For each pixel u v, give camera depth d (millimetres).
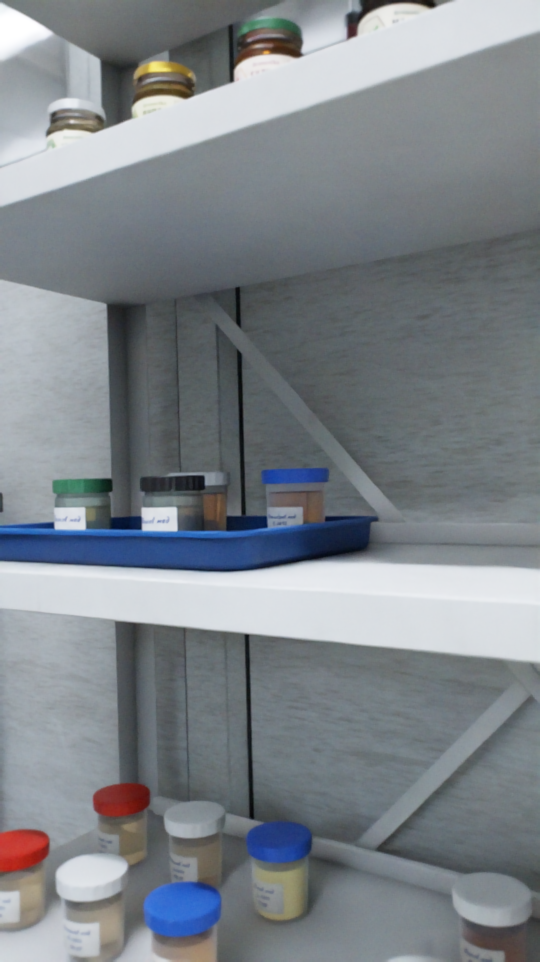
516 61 441
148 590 567
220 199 643
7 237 726
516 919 629
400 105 489
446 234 752
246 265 841
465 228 735
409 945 708
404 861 821
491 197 655
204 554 597
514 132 532
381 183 618
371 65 465
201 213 675
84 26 929
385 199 653
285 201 652
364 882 821
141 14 909
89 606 599
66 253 781
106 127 1012
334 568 599
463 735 796
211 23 930
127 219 686
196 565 603
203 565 599
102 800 866
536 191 644
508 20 421
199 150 548
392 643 463
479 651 435
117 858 730
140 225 702
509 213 697
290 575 562
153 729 1017
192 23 929
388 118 507
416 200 658
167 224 702
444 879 794
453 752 802
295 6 3953
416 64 450
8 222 685
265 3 894
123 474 1023
